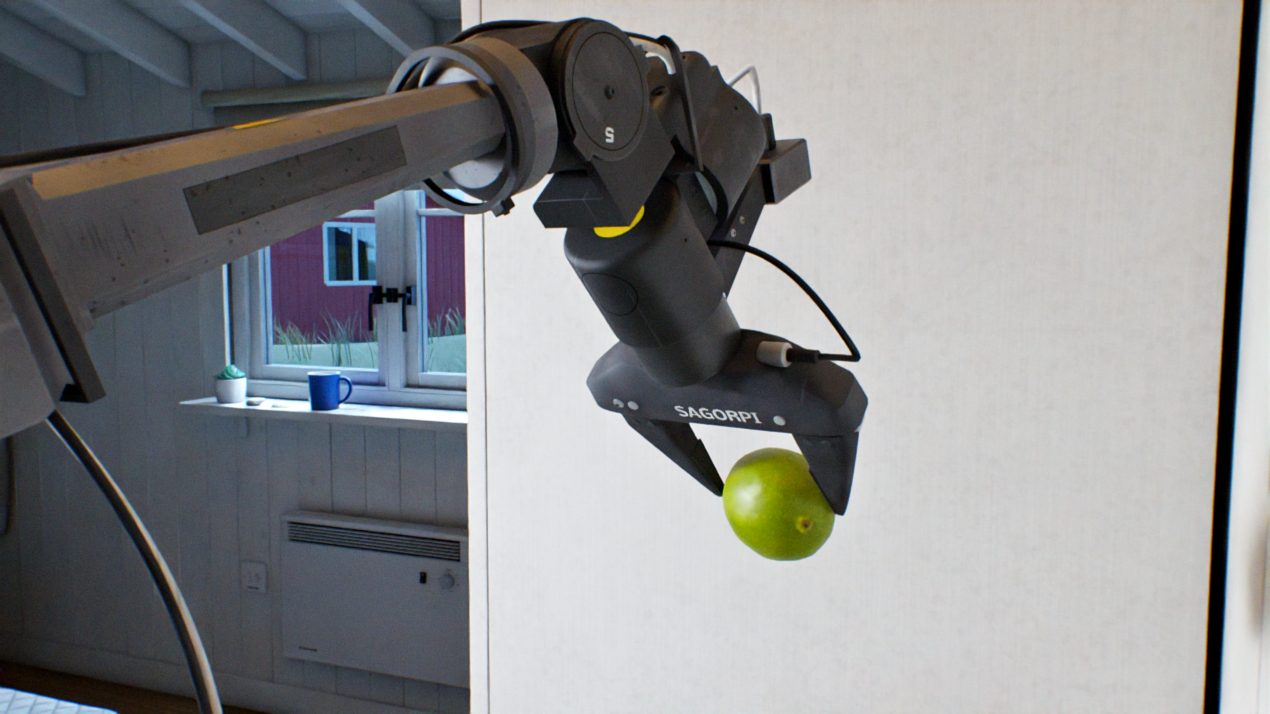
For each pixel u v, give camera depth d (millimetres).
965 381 716
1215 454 663
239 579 2992
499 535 868
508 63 345
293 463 2881
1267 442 565
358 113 301
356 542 2710
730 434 784
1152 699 689
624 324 441
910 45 711
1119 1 661
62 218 233
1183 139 654
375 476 2780
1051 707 714
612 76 380
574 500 838
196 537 3038
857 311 740
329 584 2754
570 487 839
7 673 3281
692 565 805
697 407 496
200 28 2791
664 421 538
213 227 263
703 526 798
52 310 214
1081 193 679
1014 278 698
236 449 2952
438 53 341
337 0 2302
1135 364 675
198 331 2967
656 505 812
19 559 3325
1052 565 705
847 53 727
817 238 746
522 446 852
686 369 461
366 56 2675
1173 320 665
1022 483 708
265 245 281
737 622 795
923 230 718
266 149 273
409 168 313
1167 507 676
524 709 873
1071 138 678
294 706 2941
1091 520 694
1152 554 682
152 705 3040
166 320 3009
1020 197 693
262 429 2911
